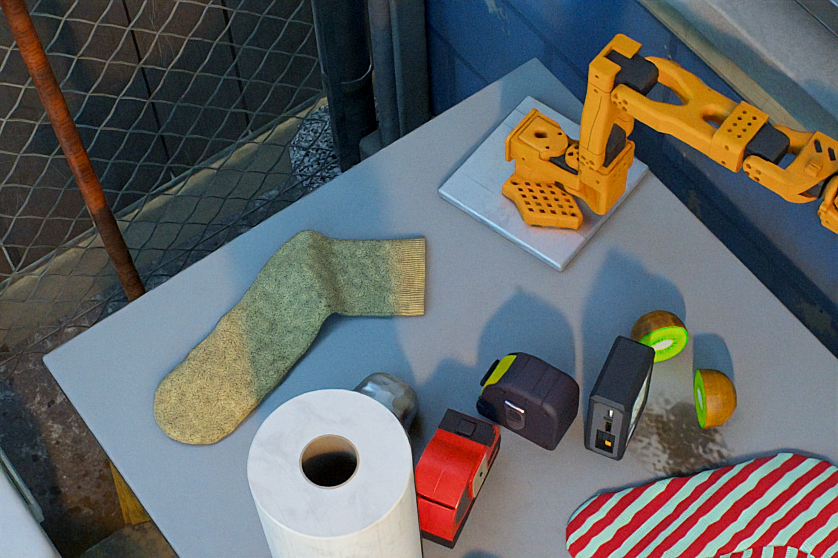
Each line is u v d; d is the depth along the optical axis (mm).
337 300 1592
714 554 1438
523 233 1630
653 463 1505
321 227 1657
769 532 1446
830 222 1355
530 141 1601
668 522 1461
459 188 1662
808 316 1751
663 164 1859
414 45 2226
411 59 2246
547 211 1622
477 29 2092
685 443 1513
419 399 1549
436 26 2201
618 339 1451
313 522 1184
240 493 1504
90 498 2315
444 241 1642
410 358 1573
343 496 1194
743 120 1382
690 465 1501
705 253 1623
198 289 1623
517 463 1510
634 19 1729
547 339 1578
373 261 1623
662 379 1550
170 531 1486
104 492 2320
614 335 1578
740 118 1386
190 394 1547
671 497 1476
